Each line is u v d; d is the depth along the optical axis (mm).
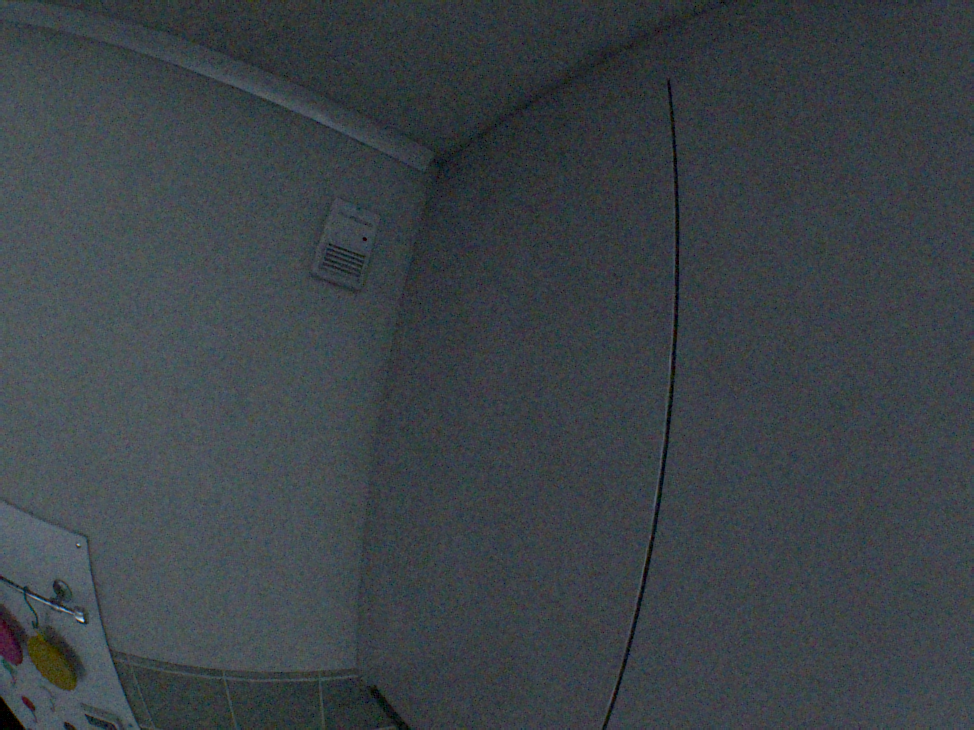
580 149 372
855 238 171
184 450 357
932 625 77
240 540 386
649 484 233
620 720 176
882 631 98
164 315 356
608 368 283
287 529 435
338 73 440
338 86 466
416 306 546
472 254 468
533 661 245
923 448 120
